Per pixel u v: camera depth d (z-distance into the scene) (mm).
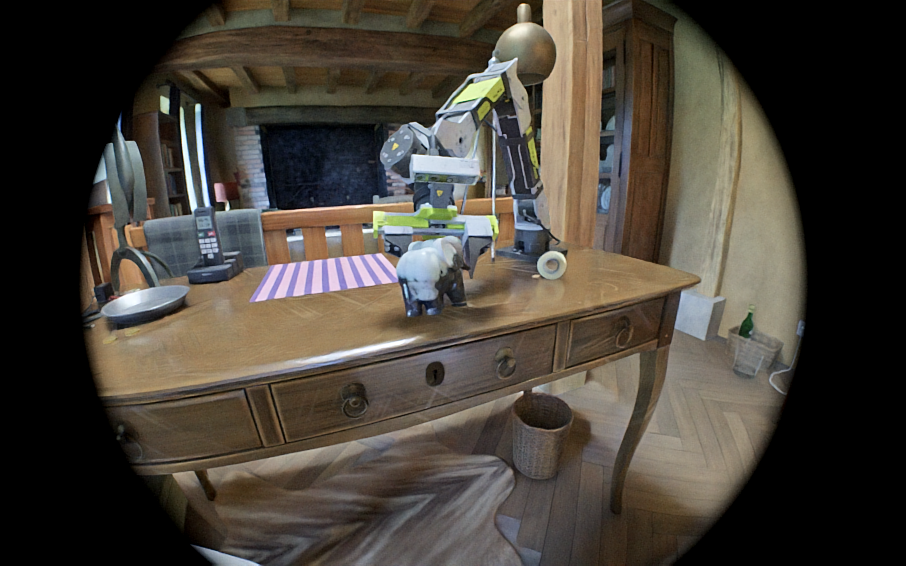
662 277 631
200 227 699
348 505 944
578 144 1173
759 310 1630
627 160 1917
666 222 2163
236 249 1030
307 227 1127
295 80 3935
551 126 1223
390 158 443
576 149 1175
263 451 418
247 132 4086
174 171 2758
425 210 447
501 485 1001
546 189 1312
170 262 954
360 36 2445
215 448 392
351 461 1128
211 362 364
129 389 304
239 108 3924
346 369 432
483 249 478
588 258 805
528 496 967
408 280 363
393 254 448
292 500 948
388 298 566
